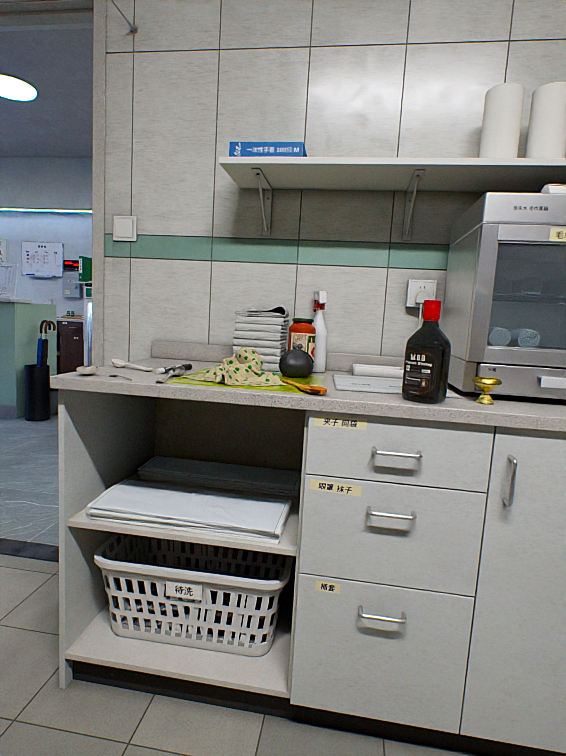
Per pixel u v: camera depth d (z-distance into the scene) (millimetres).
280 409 1638
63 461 1174
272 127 1541
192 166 1597
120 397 1441
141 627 1291
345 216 1538
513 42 1404
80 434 1237
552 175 1270
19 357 4122
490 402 1059
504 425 967
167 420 1709
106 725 1151
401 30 1447
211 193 1597
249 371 1225
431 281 1487
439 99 1453
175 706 1217
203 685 1226
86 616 1337
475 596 1039
